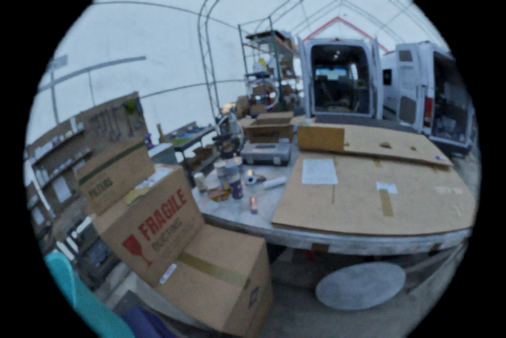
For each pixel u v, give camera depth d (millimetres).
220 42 4195
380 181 759
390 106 3609
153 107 2667
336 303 783
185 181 610
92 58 1210
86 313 68
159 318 289
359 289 663
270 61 4582
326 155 1144
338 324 677
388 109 3788
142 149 508
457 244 254
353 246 564
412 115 2097
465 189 366
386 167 861
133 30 1692
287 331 740
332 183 841
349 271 662
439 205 433
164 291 411
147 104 2526
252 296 524
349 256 1032
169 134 2734
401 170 791
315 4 5344
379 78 2237
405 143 1009
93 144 1429
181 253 577
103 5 742
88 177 320
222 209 835
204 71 3779
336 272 705
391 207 574
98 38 1125
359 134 1304
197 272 496
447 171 595
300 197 793
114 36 1399
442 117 2093
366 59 2904
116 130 1756
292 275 1030
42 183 623
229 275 480
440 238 315
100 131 1468
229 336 741
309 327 731
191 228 642
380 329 461
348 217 610
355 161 1001
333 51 3797
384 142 1039
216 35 3940
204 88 3950
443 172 609
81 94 1259
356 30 8001
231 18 4029
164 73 2722
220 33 4076
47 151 691
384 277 564
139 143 493
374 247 520
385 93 3828
